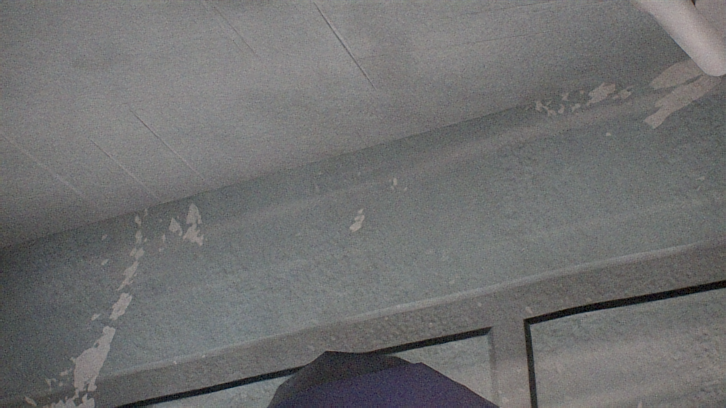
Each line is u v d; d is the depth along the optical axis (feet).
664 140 1.618
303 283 1.791
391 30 1.508
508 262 1.674
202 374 1.831
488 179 1.706
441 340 1.692
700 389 1.544
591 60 1.600
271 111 1.667
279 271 1.810
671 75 1.629
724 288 1.554
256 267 1.826
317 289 1.780
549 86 1.653
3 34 1.460
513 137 1.702
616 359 1.593
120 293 1.913
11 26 1.446
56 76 1.552
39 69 1.534
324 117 1.691
